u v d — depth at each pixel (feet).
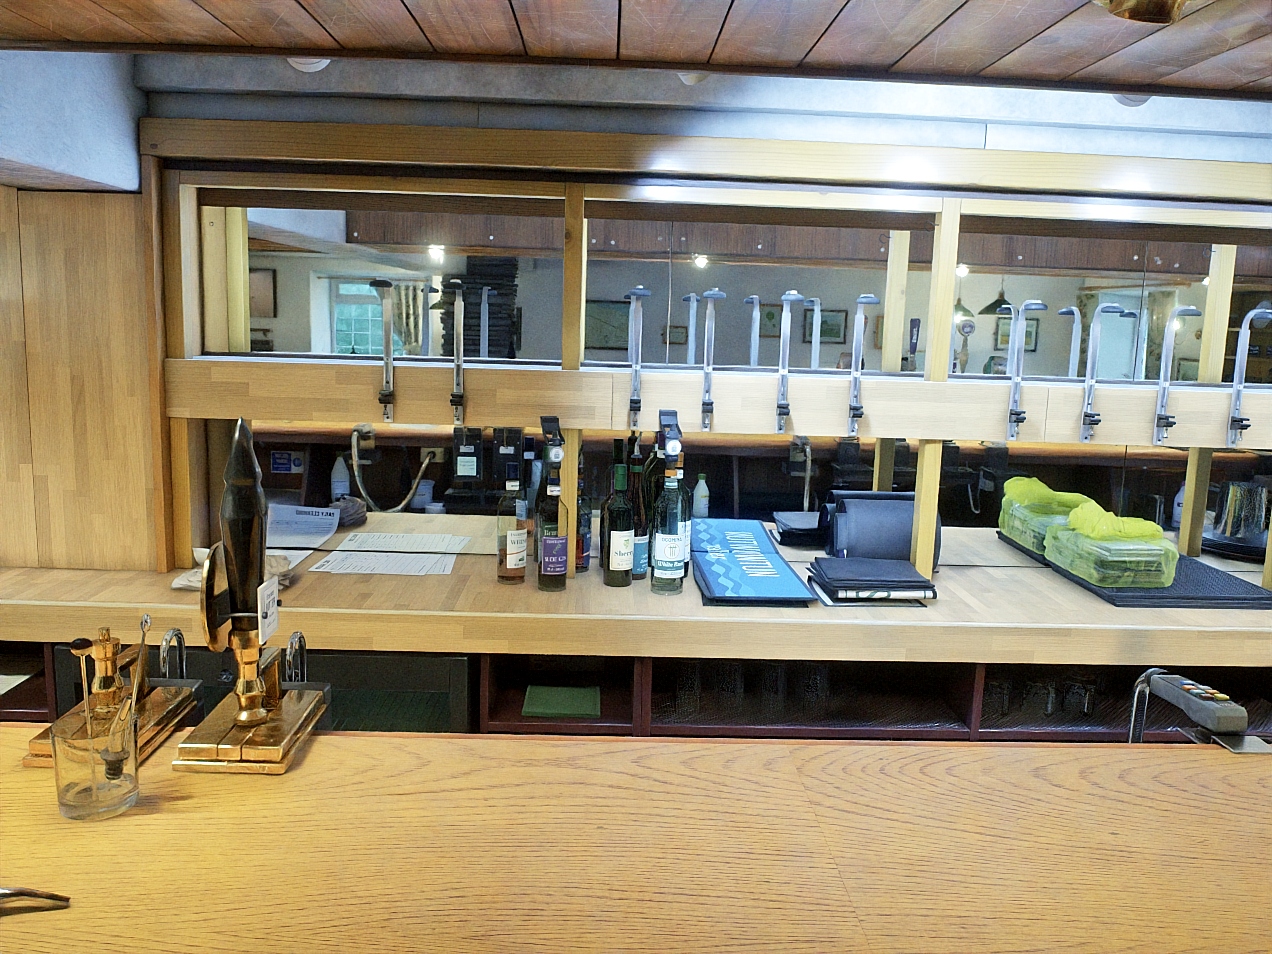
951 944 2.693
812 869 3.049
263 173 7.637
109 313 7.670
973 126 7.766
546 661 8.497
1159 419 8.023
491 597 7.602
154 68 7.312
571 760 3.746
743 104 7.491
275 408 7.864
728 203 7.802
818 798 3.508
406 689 7.250
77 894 2.775
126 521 7.926
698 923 2.758
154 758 3.631
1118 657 7.404
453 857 3.050
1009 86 3.430
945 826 3.335
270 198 8.370
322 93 7.455
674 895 2.889
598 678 8.410
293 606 7.206
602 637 7.252
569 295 7.849
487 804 3.388
